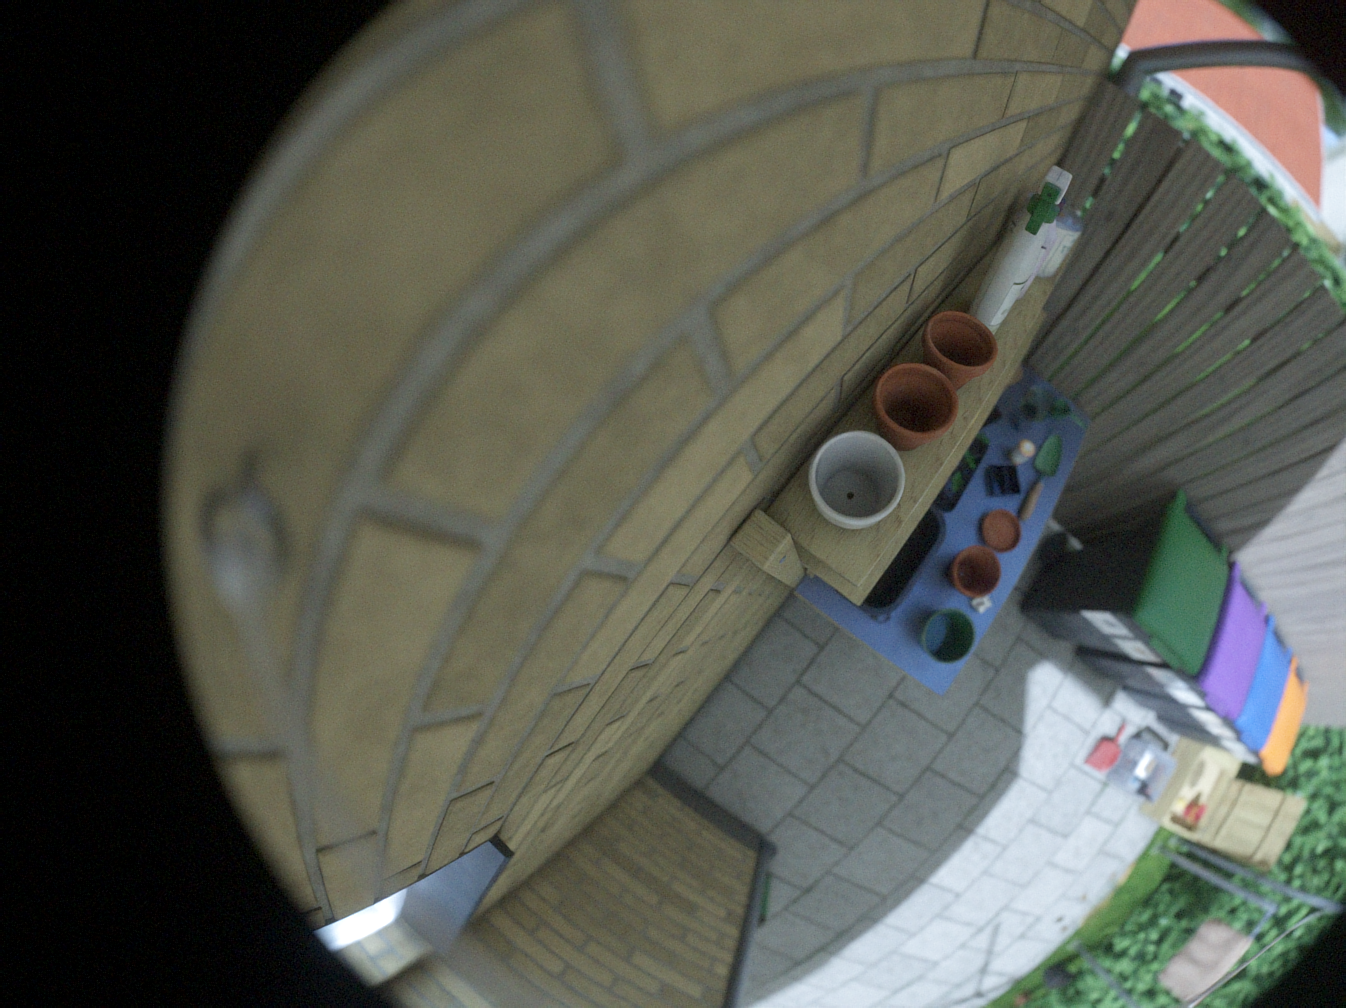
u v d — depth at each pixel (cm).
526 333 7.8
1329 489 42.8
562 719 25.2
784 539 36.6
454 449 7.5
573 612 18.8
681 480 21.5
